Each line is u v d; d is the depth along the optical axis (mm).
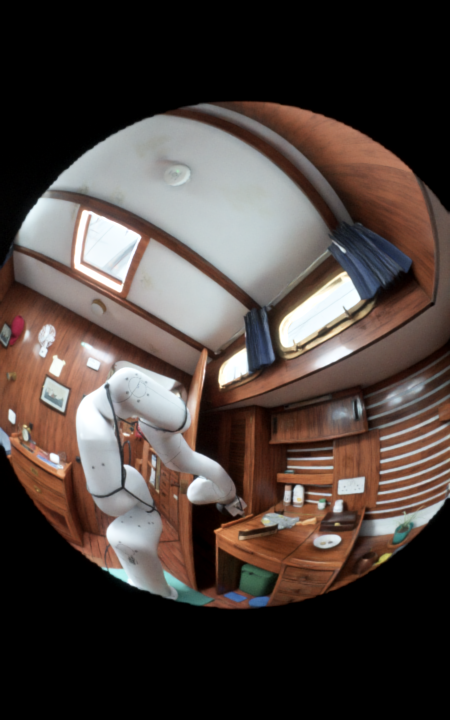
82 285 650
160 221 446
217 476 309
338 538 190
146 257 591
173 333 1032
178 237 523
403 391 471
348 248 350
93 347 959
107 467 144
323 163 156
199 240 542
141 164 175
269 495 717
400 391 488
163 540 597
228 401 890
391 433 455
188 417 315
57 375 634
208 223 476
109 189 219
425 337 275
